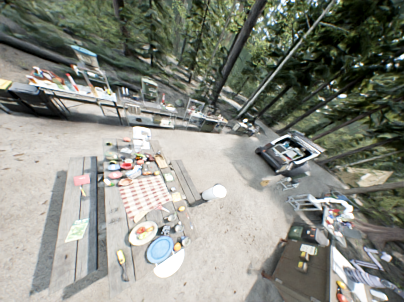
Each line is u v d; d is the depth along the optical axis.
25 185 1.264
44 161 1.495
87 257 0.891
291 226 2.745
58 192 1.343
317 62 5.853
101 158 1.860
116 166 1.197
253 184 3.306
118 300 1.016
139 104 2.280
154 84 2.240
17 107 1.693
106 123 2.451
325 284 1.250
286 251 1.926
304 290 1.270
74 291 0.955
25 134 1.619
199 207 2.015
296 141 3.207
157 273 0.909
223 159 3.554
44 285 0.917
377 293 1.347
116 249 0.819
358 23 4.714
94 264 0.882
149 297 1.102
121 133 2.439
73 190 1.140
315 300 1.142
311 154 3.193
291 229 2.632
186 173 1.974
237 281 1.501
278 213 2.873
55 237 1.106
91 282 1.019
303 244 1.934
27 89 1.606
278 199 3.330
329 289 1.172
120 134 2.406
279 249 2.136
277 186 3.873
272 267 1.838
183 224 1.136
